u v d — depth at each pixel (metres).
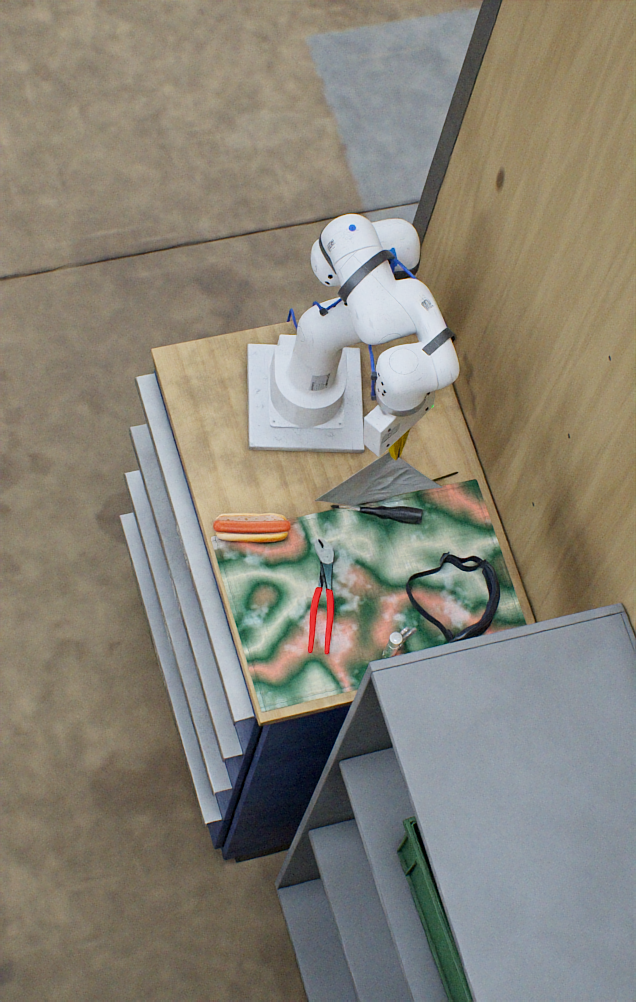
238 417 3.744
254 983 4.238
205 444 3.714
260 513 3.673
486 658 3.178
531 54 3.156
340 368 3.709
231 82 5.130
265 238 4.959
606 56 2.899
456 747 3.114
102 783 4.369
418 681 3.150
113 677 4.467
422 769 3.094
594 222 3.057
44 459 4.655
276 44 5.192
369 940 3.809
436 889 3.445
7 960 4.197
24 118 5.014
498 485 3.708
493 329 3.567
